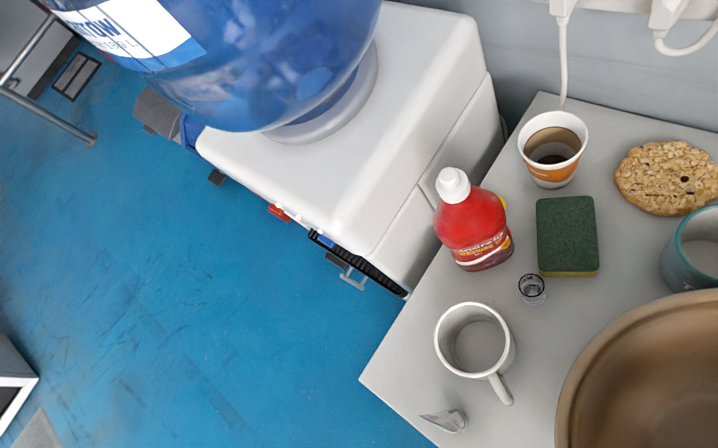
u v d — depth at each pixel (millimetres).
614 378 408
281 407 1443
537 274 533
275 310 1595
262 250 1725
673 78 483
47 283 2265
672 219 494
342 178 476
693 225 437
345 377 1386
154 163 2252
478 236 456
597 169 549
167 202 2090
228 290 1725
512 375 505
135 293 1951
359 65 497
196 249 1887
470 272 570
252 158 549
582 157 562
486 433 494
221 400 1553
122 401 1750
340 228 466
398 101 482
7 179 2878
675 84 488
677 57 457
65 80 3046
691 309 372
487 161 689
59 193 2544
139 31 308
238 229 1823
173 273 1894
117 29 309
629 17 447
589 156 559
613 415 415
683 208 481
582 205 510
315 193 484
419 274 680
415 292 592
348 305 1475
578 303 503
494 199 439
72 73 3040
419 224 601
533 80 623
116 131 2528
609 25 468
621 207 521
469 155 627
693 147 504
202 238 1896
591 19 474
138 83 2622
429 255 677
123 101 2619
